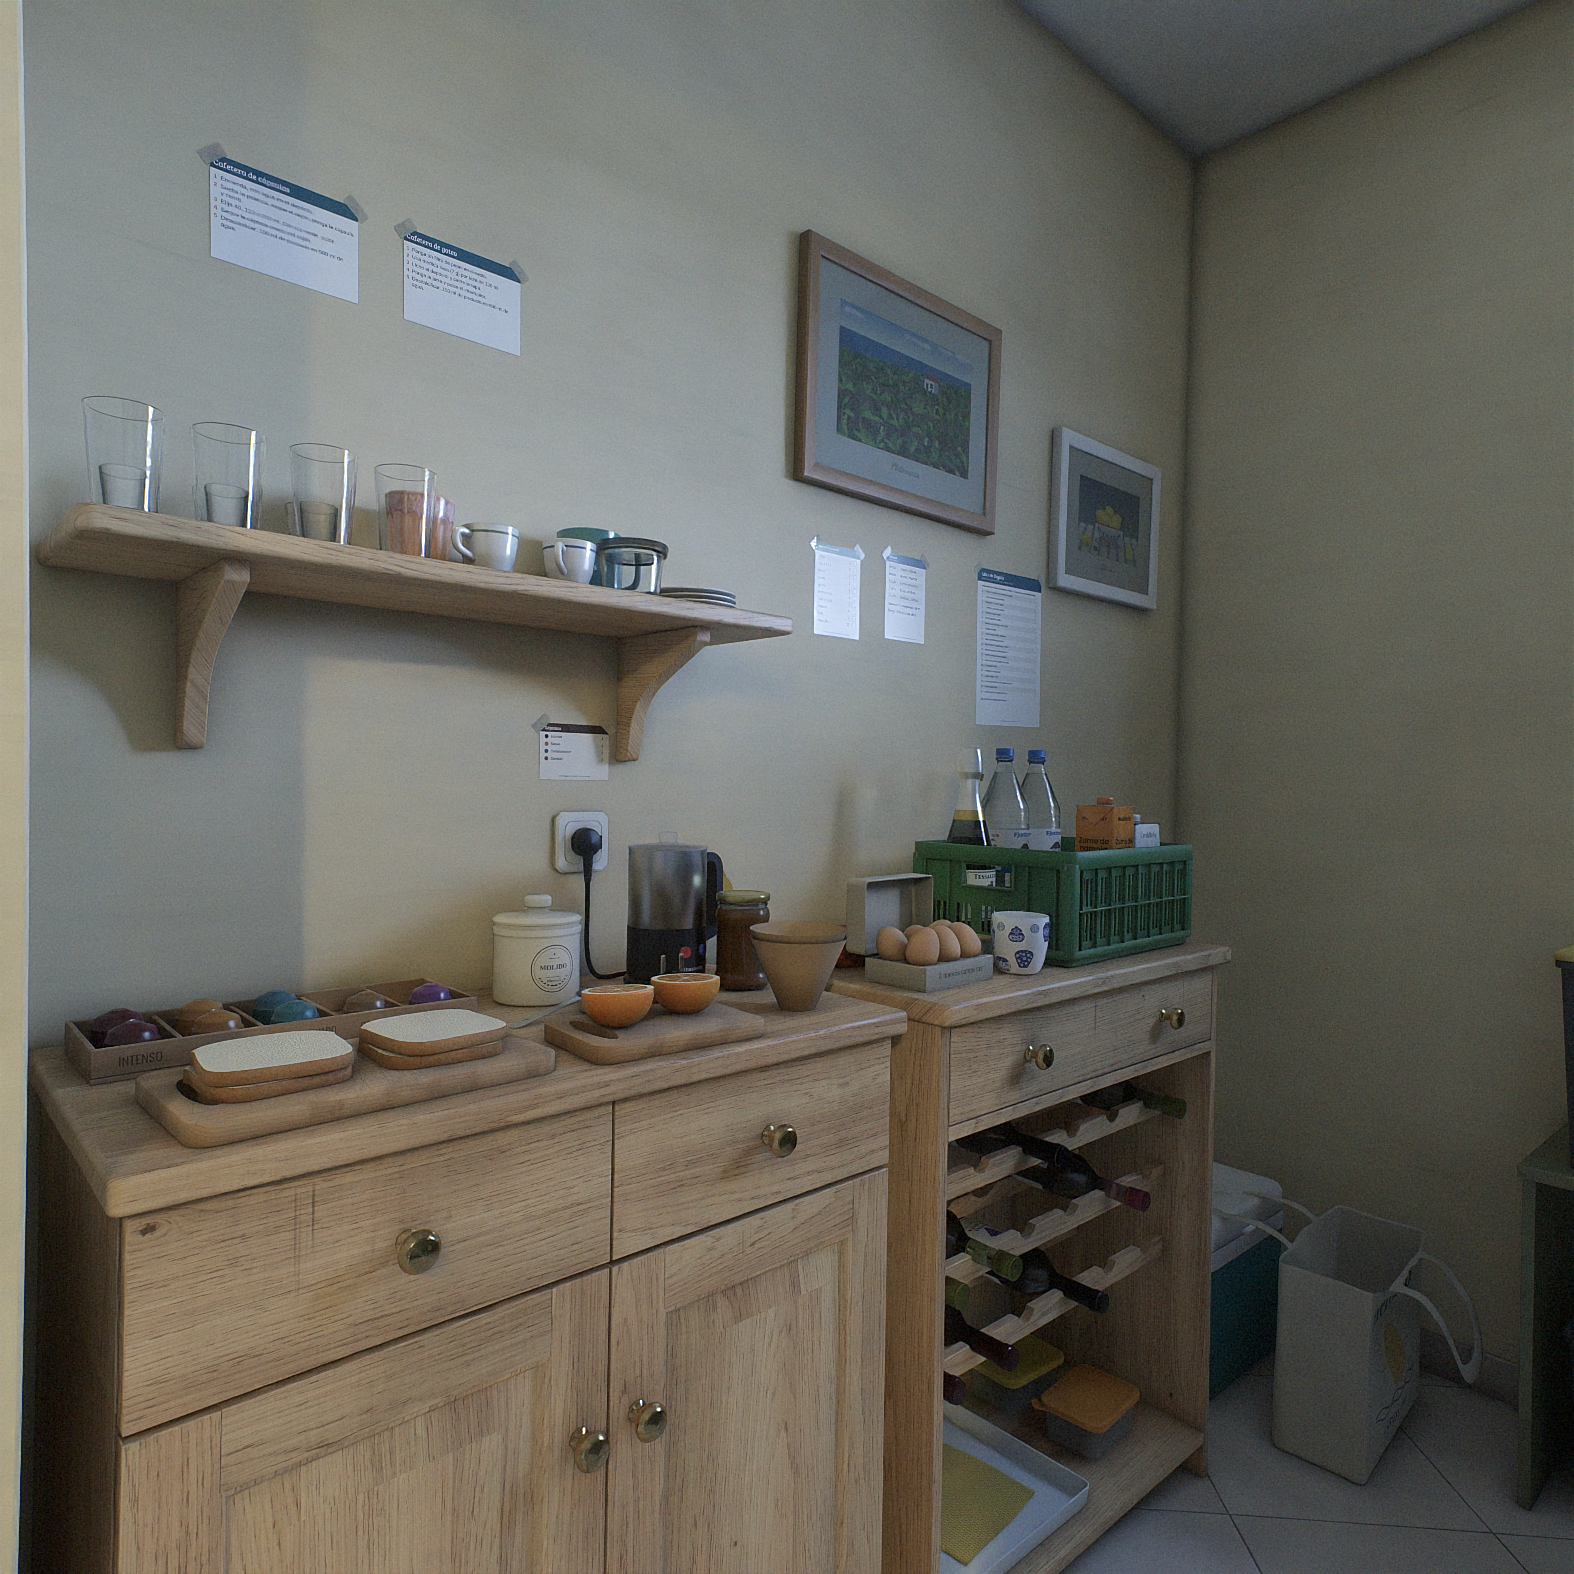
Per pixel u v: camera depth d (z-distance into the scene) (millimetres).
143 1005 1046
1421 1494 1731
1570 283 1923
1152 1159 1815
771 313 1581
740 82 1528
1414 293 2110
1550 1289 1768
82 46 995
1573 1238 1877
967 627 1925
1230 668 2383
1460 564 2048
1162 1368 1804
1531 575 1963
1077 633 2175
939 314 1812
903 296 1749
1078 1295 1580
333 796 1164
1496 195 2009
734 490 1541
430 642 1234
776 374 1591
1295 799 2277
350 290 1162
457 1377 858
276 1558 771
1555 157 1942
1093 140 2159
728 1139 1047
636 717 1387
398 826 1214
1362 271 2181
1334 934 2218
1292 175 2287
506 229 1287
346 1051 836
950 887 1646
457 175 1243
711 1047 1023
